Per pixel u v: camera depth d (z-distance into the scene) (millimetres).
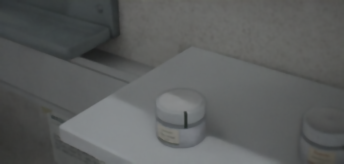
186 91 578
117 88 880
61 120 1109
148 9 826
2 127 1302
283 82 684
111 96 662
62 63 951
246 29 726
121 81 867
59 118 1111
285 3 671
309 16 657
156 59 860
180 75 709
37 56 994
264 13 697
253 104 636
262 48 721
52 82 996
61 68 959
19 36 865
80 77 933
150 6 821
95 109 634
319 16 648
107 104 644
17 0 1003
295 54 692
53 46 815
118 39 898
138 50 878
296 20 671
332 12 635
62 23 933
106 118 615
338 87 671
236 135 577
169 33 819
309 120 518
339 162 510
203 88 675
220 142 566
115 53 917
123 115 620
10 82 1098
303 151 525
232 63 738
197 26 778
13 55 1047
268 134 577
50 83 1002
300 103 635
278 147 554
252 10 707
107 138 578
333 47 653
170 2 792
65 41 863
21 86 1075
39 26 927
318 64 676
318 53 670
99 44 850
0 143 1347
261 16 702
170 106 550
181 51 818
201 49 783
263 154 544
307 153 519
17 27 927
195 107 547
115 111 629
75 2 896
